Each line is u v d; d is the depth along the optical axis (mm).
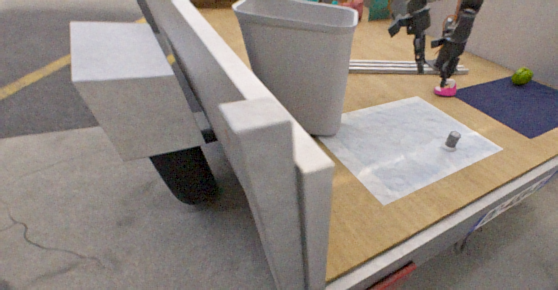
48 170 1360
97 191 1300
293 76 631
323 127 746
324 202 231
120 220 1199
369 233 553
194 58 506
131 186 1345
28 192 1255
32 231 1122
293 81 641
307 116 719
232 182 1442
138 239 1142
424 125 900
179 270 1064
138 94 738
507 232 1398
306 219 235
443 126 909
